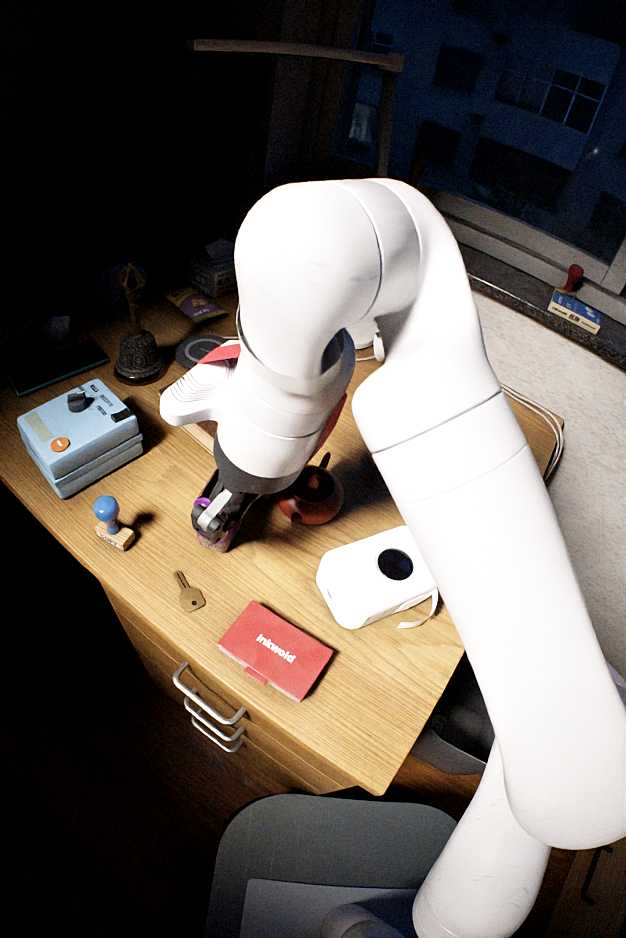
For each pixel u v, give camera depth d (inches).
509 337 30.69
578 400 30.22
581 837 7.54
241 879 24.08
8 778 33.28
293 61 27.49
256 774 38.45
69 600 46.08
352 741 15.85
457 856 11.23
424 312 8.42
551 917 30.30
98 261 29.52
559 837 7.72
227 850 25.20
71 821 32.35
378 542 19.98
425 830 27.62
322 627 18.72
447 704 45.27
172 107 26.51
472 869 10.71
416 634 19.10
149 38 29.53
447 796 39.07
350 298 7.25
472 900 10.24
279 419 10.98
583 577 38.79
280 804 27.79
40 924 25.87
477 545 7.49
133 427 21.18
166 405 12.50
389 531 20.52
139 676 42.52
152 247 37.46
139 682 42.13
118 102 28.38
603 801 7.21
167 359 28.23
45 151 43.31
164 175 30.26
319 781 24.00
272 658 16.85
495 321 30.61
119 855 31.42
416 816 28.25
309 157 34.59
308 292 7.01
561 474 34.48
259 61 21.84
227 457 13.22
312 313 7.31
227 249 33.58
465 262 29.75
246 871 24.48
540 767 7.57
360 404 8.02
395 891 24.35
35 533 50.32
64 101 38.83
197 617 18.11
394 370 7.50
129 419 20.82
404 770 40.44
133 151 30.41
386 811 28.31
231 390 11.85
